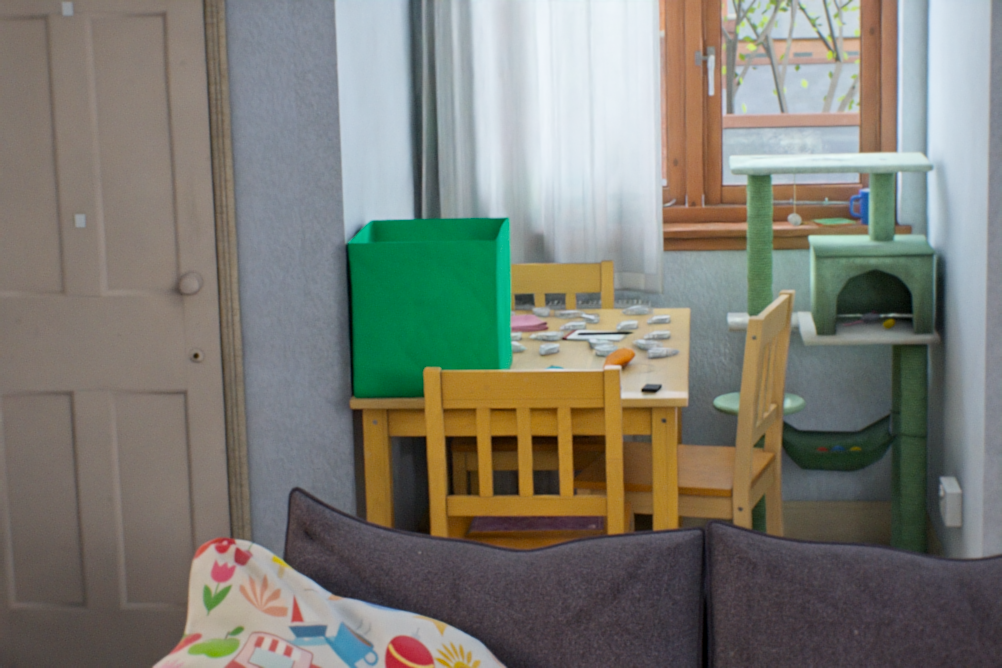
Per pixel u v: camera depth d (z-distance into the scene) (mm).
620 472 4380
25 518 4920
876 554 3278
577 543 3379
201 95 4684
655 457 4639
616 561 3293
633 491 5009
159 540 4898
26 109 4739
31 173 4765
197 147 4706
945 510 5094
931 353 5717
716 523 3384
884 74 5858
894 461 5738
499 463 5470
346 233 4732
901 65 5759
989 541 4699
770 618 3232
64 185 4752
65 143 4734
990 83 4515
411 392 4658
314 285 4739
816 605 3214
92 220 4761
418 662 3095
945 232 5359
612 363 4880
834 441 5724
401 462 5554
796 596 3228
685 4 5875
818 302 5392
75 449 4868
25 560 4939
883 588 3215
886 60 5850
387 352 4644
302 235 4720
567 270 5786
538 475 5965
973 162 4792
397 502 5475
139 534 4900
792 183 5980
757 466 5137
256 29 4645
